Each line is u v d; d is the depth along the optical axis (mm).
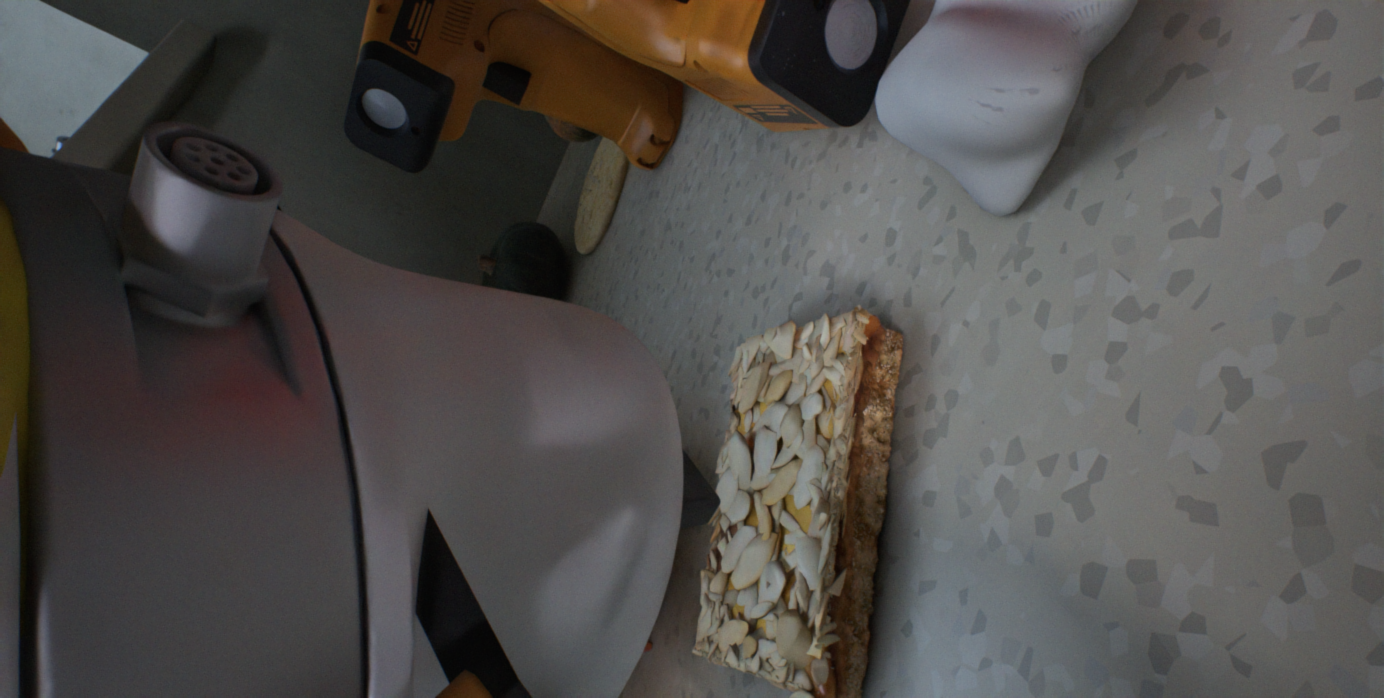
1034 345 148
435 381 71
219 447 51
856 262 209
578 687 93
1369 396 98
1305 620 98
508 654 79
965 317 167
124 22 596
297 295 63
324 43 739
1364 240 103
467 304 82
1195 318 121
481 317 82
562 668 88
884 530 171
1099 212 143
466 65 306
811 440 179
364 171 646
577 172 563
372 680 56
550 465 81
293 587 52
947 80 141
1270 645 100
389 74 284
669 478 100
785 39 198
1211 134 127
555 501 82
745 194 287
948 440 161
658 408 100
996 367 155
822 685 159
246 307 61
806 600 164
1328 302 105
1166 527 116
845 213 221
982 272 166
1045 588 132
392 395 64
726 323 271
